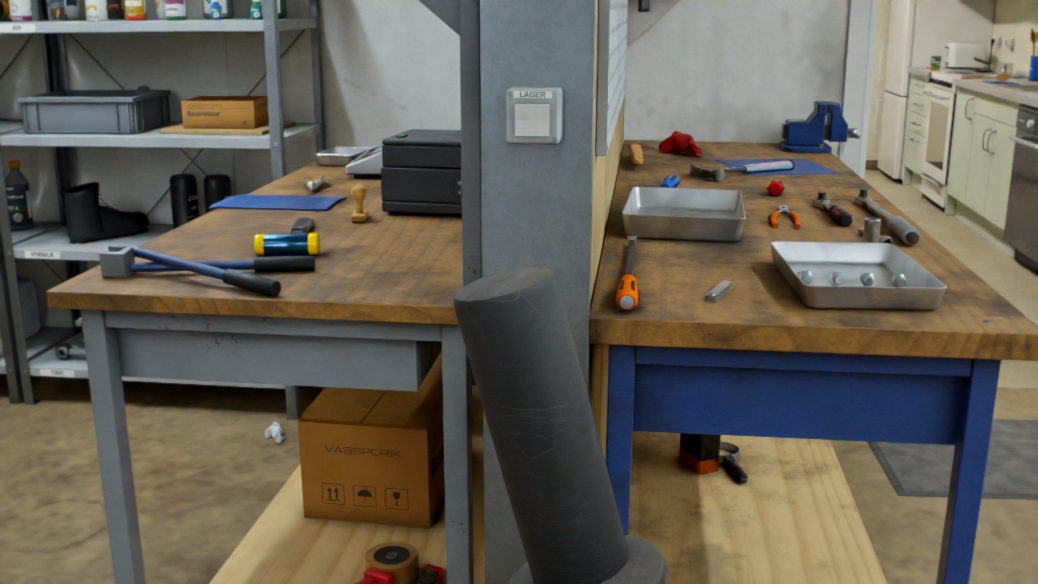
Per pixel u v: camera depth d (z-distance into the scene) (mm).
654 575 341
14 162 3635
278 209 2298
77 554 2570
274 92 3138
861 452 3187
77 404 3542
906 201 7287
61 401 3567
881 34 8394
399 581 2060
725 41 3383
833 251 1821
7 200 3652
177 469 3054
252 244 1965
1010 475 3009
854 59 3338
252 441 3256
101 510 2798
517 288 316
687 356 1551
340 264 1817
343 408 2351
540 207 1457
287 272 1762
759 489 2530
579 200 1448
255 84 3609
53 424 3370
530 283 318
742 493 2509
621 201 2401
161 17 3395
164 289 1655
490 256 1485
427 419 2292
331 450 2305
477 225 1561
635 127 3493
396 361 1679
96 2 3198
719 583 2116
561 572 336
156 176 3744
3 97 3733
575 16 1382
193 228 2104
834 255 1821
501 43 1403
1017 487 2932
